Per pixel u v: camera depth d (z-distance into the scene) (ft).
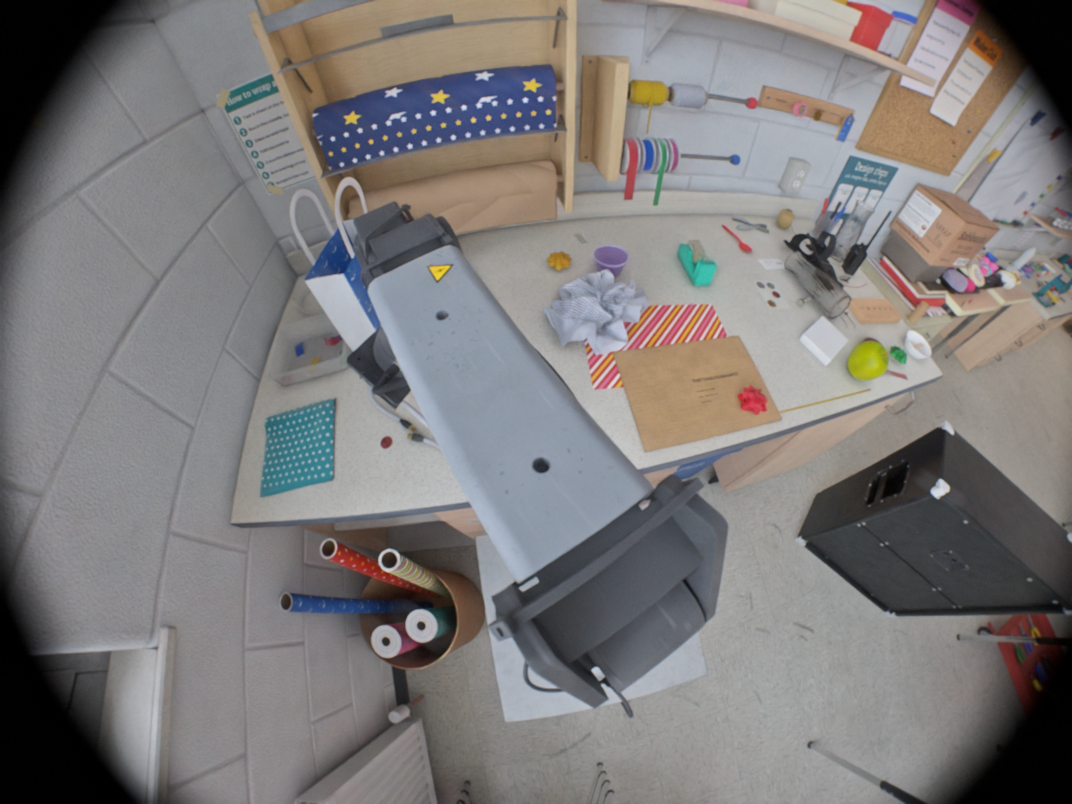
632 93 1.841
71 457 0.750
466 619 2.885
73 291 0.792
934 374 2.065
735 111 2.310
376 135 1.636
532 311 2.414
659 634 0.430
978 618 2.778
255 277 2.251
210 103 1.426
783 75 1.984
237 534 1.682
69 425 0.759
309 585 2.270
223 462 1.713
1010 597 1.602
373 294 0.563
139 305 1.161
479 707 3.071
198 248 1.595
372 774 1.612
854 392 1.999
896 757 2.103
